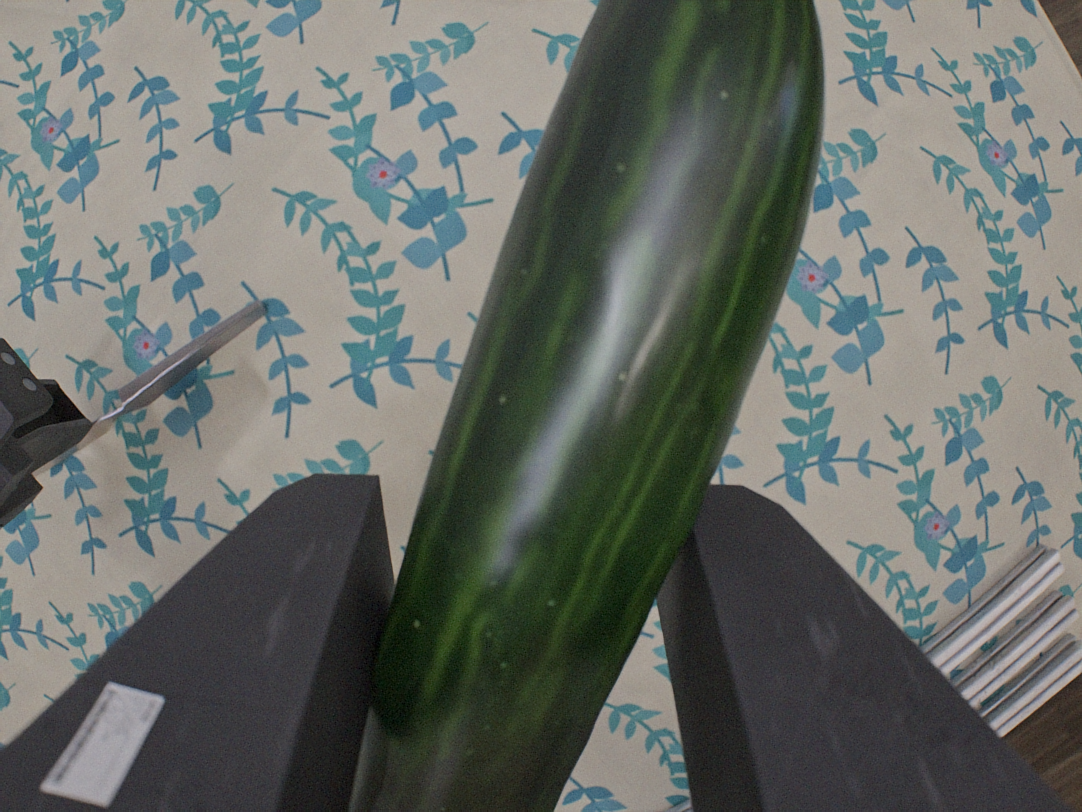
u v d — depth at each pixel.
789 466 0.352
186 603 0.067
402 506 0.351
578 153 0.067
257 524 0.080
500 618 0.071
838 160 0.344
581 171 0.066
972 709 0.056
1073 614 0.338
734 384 0.074
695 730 0.074
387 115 0.341
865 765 0.052
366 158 0.342
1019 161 0.344
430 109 0.341
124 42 0.337
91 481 0.349
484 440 0.070
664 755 0.359
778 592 0.073
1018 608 0.337
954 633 0.348
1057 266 0.348
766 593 0.073
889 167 0.344
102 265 0.343
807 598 0.072
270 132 0.341
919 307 0.348
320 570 0.074
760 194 0.066
